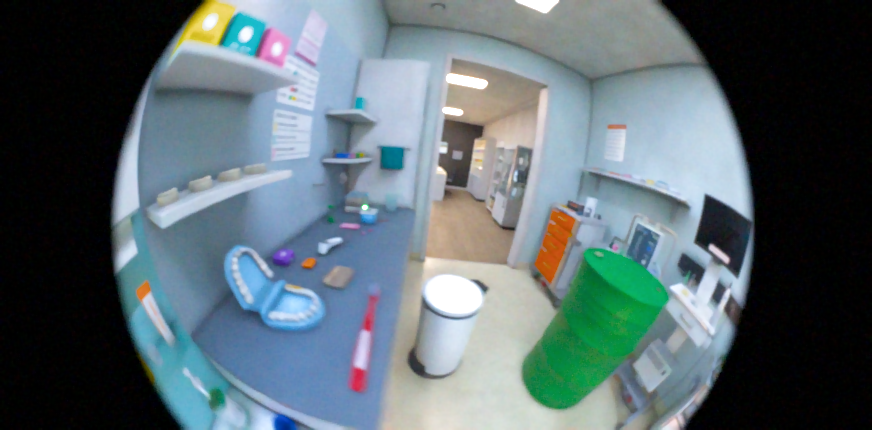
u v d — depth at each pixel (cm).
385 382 32.8
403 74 115.8
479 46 149.9
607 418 49.5
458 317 82.4
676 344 37.1
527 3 71.3
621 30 44.2
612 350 53.0
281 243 72.5
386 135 132.2
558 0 52.8
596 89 150.0
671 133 63.8
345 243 87.1
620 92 113.3
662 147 78.8
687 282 44.7
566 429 55.5
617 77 109.0
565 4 55.1
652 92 69.6
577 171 199.3
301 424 29.7
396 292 61.9
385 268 73.9
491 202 497.2
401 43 147.9
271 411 27.9
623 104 114.8
